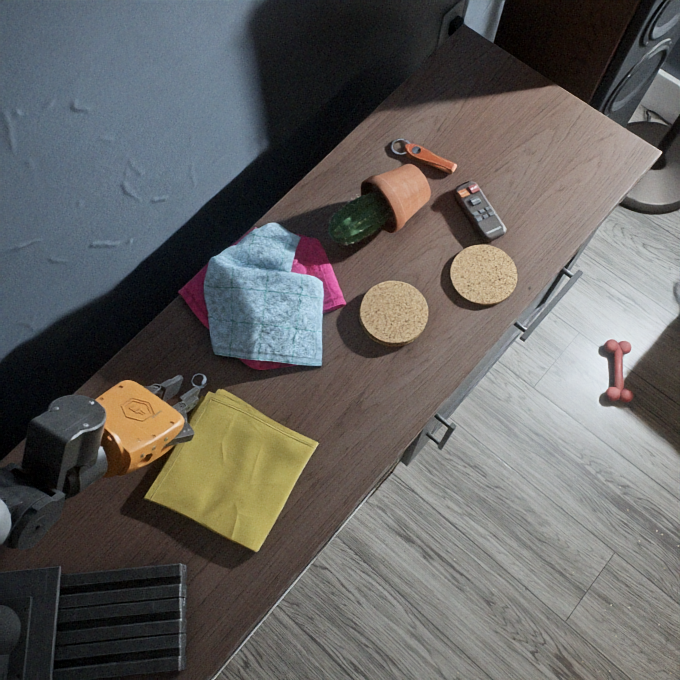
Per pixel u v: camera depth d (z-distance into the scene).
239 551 0.965
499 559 1.560
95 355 1.277
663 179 1.863
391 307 1.079
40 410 1.254
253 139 1.223
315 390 1.044
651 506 1.602
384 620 1.516
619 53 1.205
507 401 1.685
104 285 1.156
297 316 1.042
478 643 1.502
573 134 1.203
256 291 1.037
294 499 0.989
